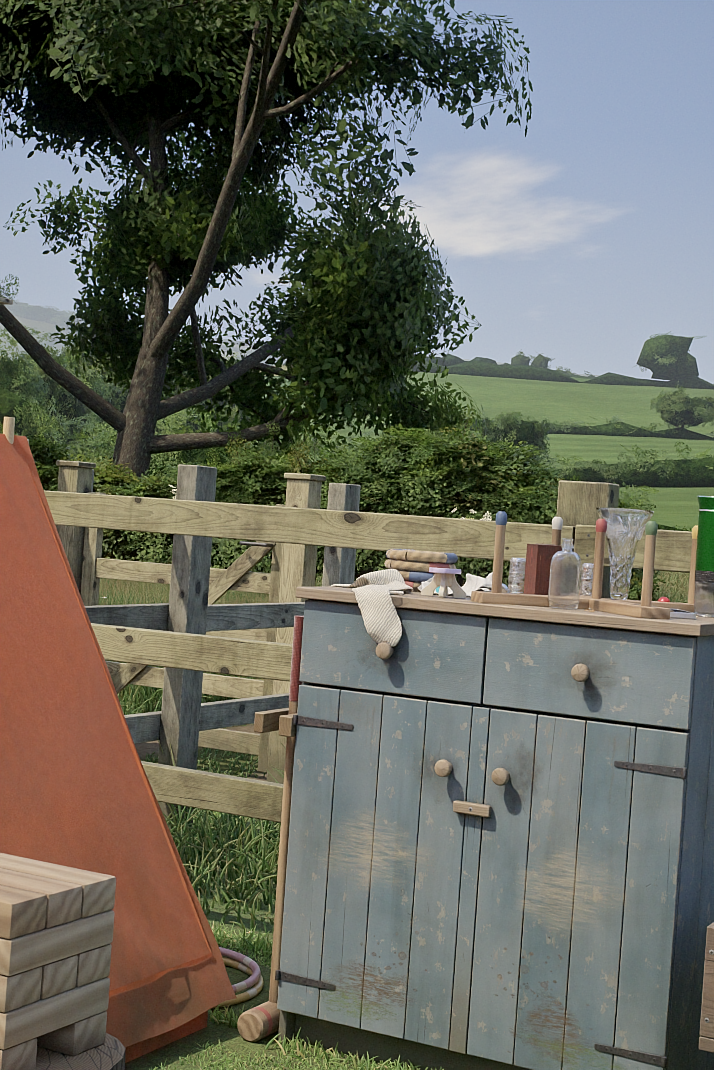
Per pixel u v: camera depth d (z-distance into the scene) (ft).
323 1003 10.403
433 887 10.057
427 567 10.962
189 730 17.068
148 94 73.386
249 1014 10.600
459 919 9.967
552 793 9.705
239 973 12.171
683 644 9.351
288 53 62.066
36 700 10.575
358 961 10.292
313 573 20.296
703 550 10.197
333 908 10.386
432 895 10.059
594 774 9.584
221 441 71.341
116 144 79.935
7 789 9.988
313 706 10.494
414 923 10.112
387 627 10.170
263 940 13.140
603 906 9.536
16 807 9.977
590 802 9.591
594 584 10.282
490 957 9.866
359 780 10.322
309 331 70.218
